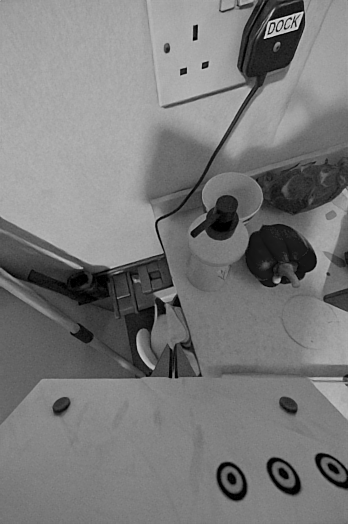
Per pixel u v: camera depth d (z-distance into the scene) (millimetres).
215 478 51
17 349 362
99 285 527
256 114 247
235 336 280
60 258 423
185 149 265
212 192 314
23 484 51
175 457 56
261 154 311
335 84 238
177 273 324
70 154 228
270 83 218
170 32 154
